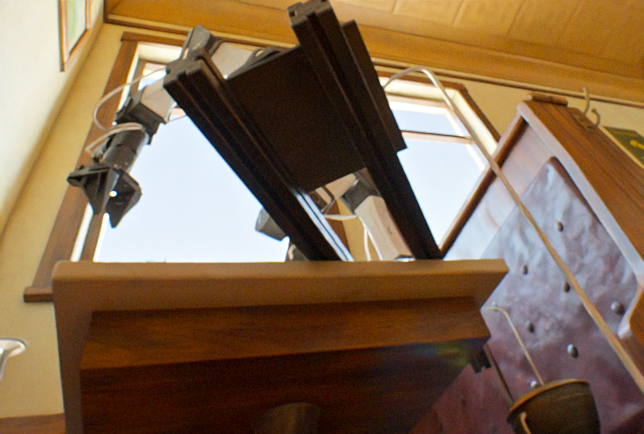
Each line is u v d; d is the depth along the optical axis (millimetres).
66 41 2084
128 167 840
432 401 737
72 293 482
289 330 557
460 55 4265
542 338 1008
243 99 468
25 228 1678
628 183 970
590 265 917
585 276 925
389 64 3800
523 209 336
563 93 4482
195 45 802
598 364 871
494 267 668
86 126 2206
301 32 394
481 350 887
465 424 1212
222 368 518
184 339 510
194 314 538
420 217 586
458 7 4004
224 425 609
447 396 1301
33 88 1794
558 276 989
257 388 567
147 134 927
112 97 2411
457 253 1443
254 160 466
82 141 2118
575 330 930
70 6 2111
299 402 620
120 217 776
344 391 633
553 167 1043
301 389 598
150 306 525
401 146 560
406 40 4045
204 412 573
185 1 3386
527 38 4387
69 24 2139
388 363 612
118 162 826
